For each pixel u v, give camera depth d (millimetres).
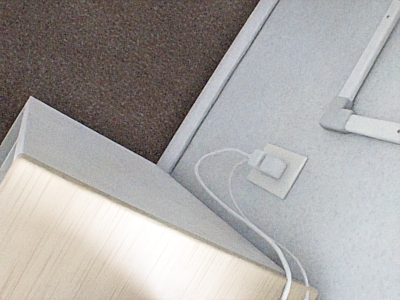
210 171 797
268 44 896
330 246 484
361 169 510
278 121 707
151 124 970
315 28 778
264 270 393
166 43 949
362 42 643
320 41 739
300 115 668
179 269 346
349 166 528
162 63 954
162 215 401
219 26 1006
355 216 479
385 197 461
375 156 504
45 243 287
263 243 576
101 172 435
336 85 637
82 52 861
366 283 422
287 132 671
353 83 585
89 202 298
